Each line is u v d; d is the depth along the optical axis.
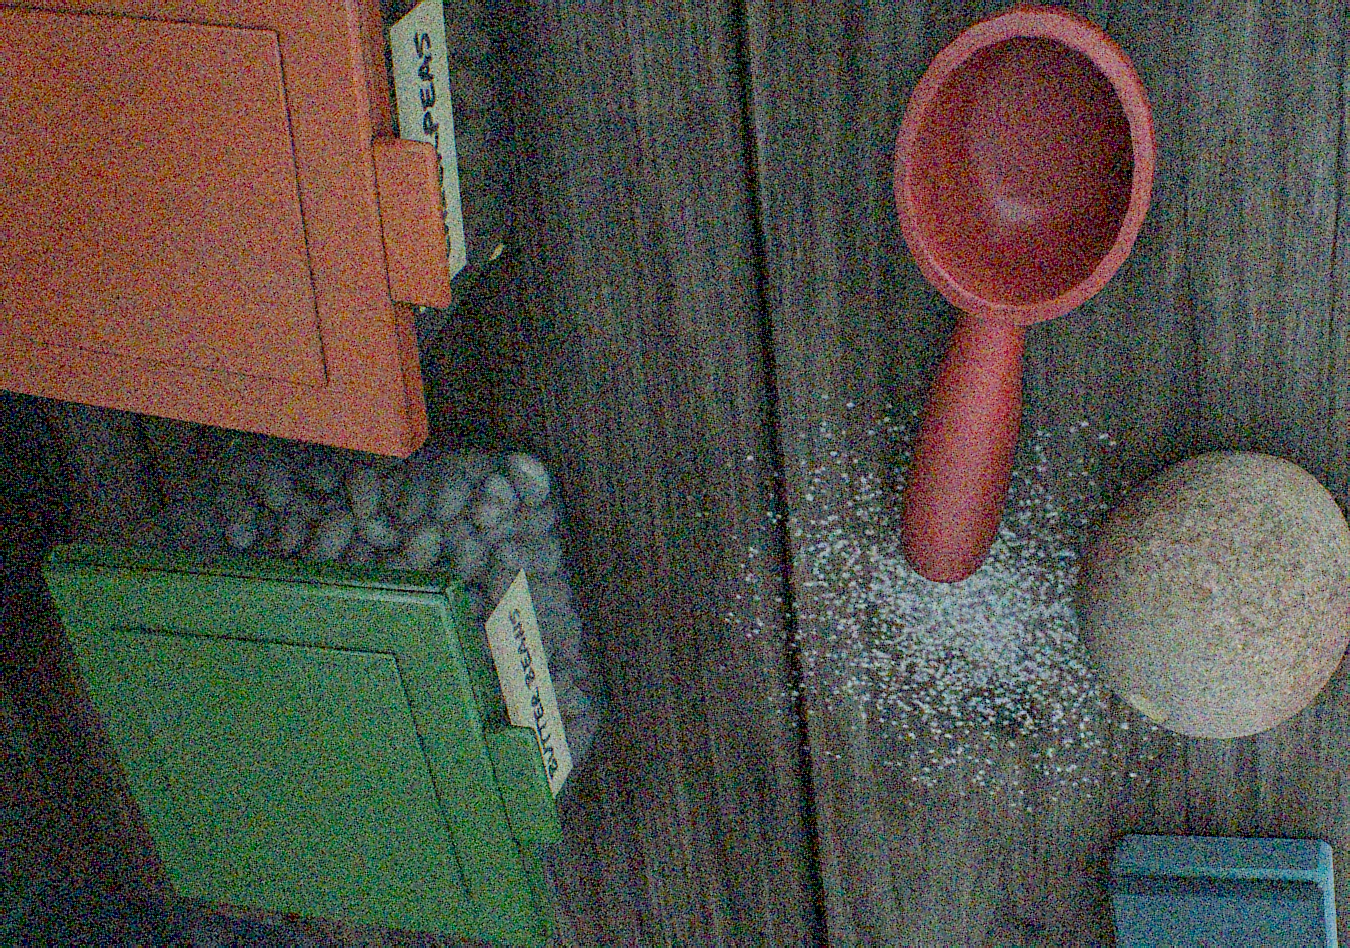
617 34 0.481
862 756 0.605
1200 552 0.465
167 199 0.426
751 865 0.645
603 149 0.501
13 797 0.717
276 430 0.461
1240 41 0.448
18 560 0.589
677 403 0.543
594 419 0.552
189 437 0.589
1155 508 0.476
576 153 0.503
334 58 0.398
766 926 0.661
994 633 0.566
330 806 0.534
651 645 0.598
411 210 0.417
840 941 0.657
